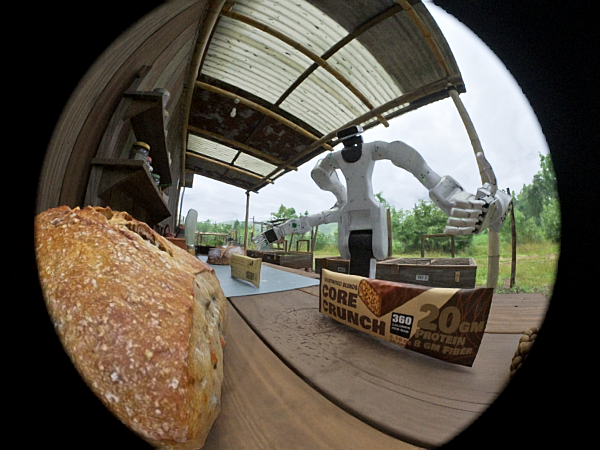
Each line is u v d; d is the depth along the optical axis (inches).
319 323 6.99
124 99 11.30
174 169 92.86
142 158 16.88
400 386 2.52
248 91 63.53
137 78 11.68
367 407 2.13
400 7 13.94
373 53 36.44
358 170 29.40
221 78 54.01
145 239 2.92
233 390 2.71
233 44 37.50
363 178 28.93
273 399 2.59
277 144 107.09
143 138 22.40
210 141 105.69
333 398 2.66
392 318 4.45
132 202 28.86
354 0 17.26
